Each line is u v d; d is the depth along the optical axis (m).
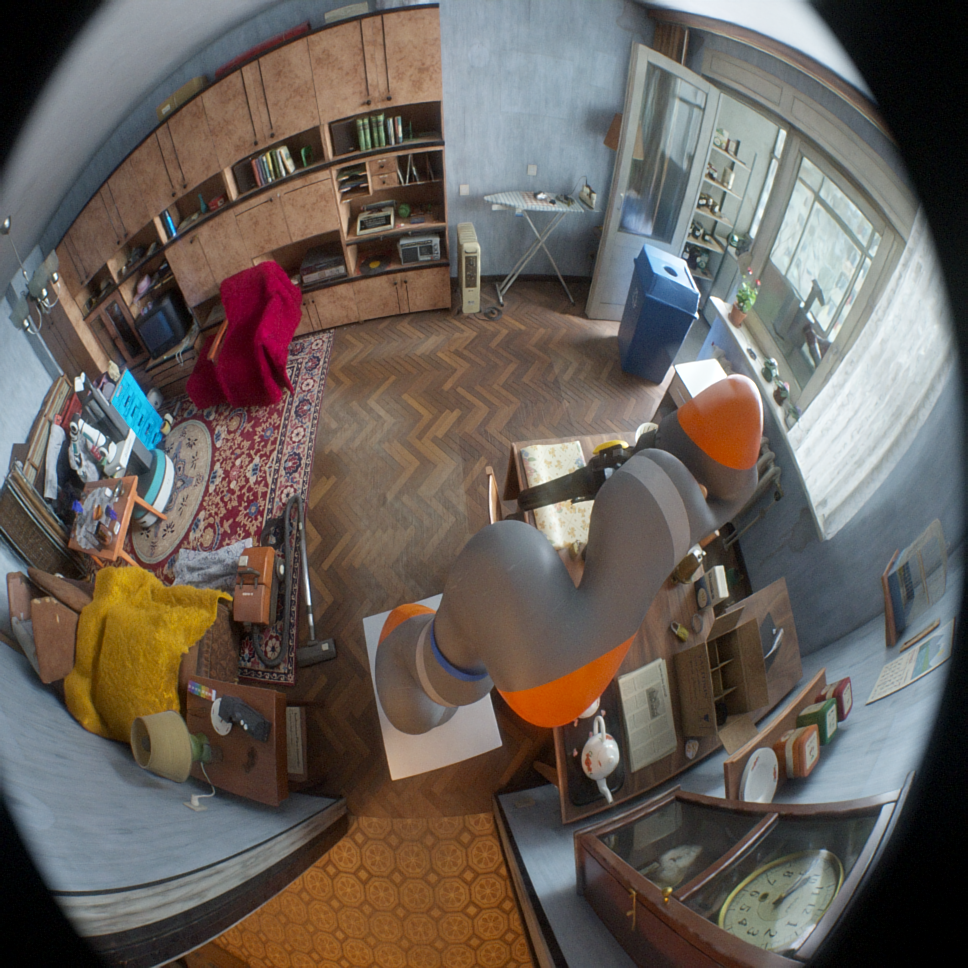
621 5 1.038
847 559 0.788
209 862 0.421
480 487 2.168
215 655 1.418
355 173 1.967
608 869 0.342
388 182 2.109
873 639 0.413
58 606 0.804
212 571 1.837
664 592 1.082
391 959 0.920
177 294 2.318
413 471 2.235
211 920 0.294
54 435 1.610
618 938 0.247
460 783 1.431
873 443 0.525
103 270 1.771
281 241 2.153
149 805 0.511
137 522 1.956
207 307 2.577
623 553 0.333
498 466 2.231
